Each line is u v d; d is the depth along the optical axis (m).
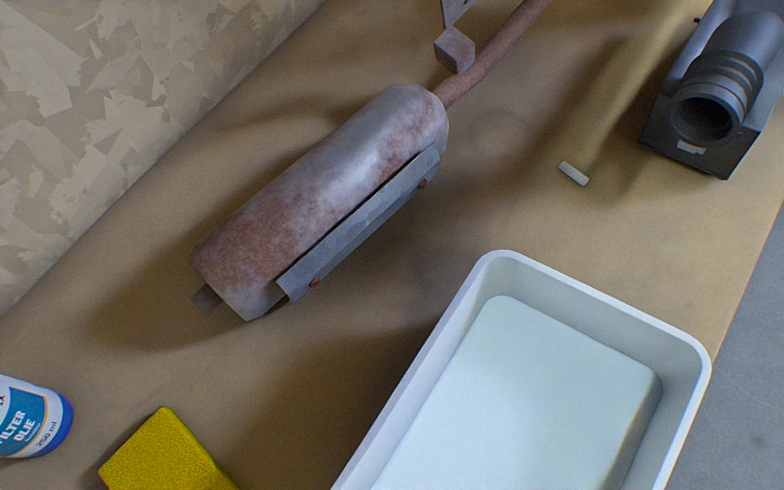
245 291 0.418
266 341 0.465
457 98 0.528
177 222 0.545
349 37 0.651
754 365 0.601
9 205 0.473
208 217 0.542
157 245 0.534
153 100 0.551
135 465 0.410
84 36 0.457
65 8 0.433
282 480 0.406
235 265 0.415
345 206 0.447
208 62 0.587
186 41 0.549
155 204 0.561
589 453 0.355
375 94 0.597
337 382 0.438
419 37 0.634
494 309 0.416
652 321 0.338
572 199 0.494
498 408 0.379
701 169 0.477
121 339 0.486
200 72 0.584
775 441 0.560
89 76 0.479
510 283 0.402
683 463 0.561
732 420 0.575
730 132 0.335
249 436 0.426
